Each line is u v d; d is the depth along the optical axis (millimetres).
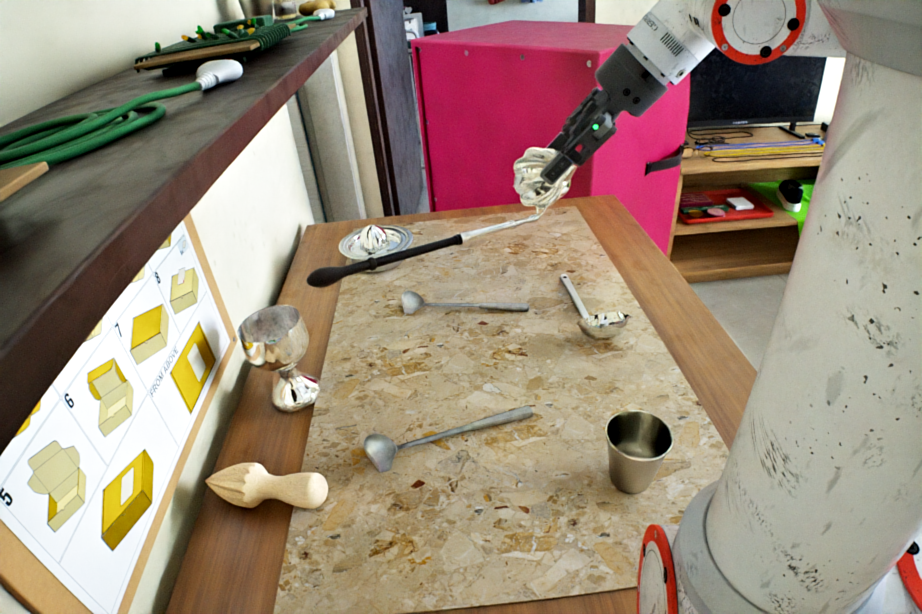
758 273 2229
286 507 594
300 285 1009
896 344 145
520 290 927
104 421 458
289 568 528
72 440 411
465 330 843
